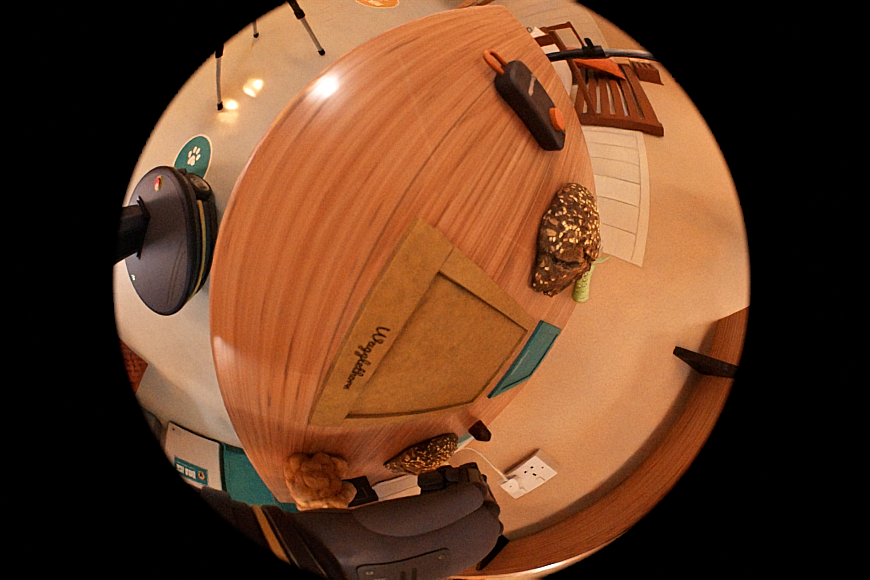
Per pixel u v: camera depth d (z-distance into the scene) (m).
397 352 0.090
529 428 0.326
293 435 0.073
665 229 0.188
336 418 0.080
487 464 0.339
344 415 0.083
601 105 0.286
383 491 0.196
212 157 0.225
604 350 0.277
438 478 0.080
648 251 0.234
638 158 0.234
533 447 0.290
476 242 0.092
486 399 0.229
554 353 0.368
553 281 0.129
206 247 0.294
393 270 0.067
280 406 0.062
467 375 0.146
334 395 0.074
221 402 0.478
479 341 0.131
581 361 0.311
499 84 0.053
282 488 0.085
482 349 0.139
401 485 0.228
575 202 0.104
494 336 0.141
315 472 0.067
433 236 0.071
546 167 0.103
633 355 0.216
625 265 0.285
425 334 0.095
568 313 0.329
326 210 0.051
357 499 0.117
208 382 0.415
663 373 0.133
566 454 0.221
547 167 0.104
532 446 0.293
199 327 0.380
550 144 0.082
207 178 0.251
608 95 0.261
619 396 0.204
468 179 0.075
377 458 0.148
